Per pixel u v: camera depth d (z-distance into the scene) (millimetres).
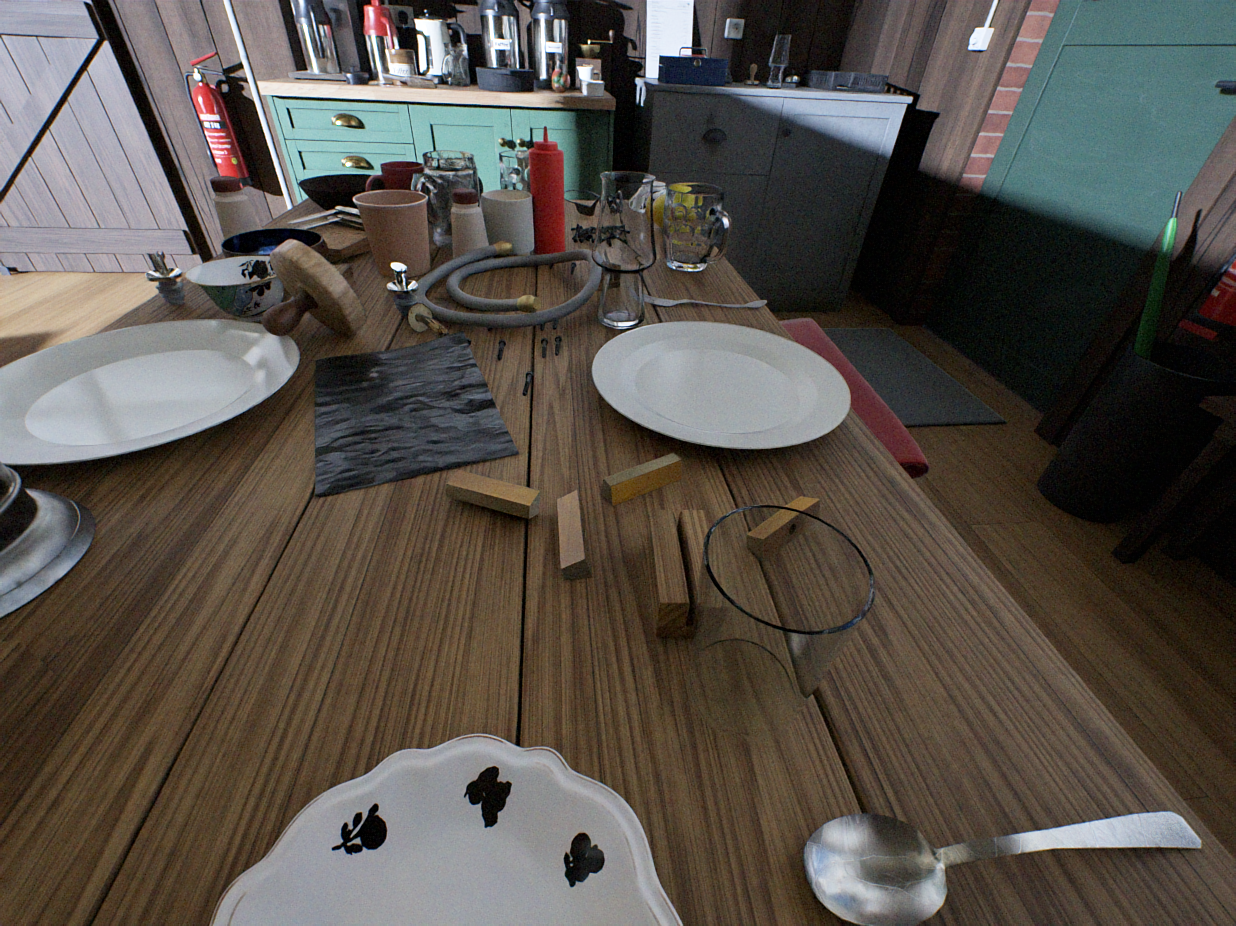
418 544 384
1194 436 1480
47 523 352
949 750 285
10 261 2685
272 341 582
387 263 791
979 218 2350
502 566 371
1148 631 1278
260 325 606
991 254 2307
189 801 250
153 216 2632
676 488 446
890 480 468
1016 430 1969
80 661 302
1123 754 288
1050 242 2032
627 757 275
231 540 379
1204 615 1324
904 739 289
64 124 2377
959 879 240
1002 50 2046
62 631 317
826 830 245
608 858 226
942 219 2407
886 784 270
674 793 262
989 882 240
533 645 324
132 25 2235
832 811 259
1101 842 242
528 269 864
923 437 1903
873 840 246
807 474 470
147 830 241
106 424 469
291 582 352
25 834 237
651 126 2197
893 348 2471
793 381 588
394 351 613
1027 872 243
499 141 2111
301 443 472
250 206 829
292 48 2205
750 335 652
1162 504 1350
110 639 314
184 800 251
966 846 237
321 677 301
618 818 234
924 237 2504
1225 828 947
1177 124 1611
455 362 596
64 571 347
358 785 240
